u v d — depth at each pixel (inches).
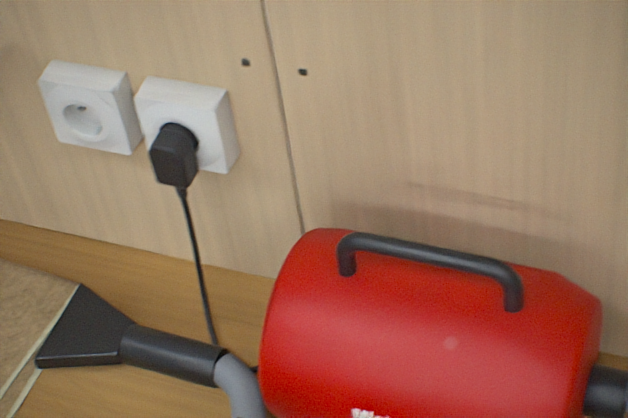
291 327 41.77
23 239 55.51
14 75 48.91
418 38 40.18
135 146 48.03
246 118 45.87
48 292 52.76
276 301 42.21
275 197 48.54
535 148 41.79
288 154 46.53
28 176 53.49
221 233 51.47
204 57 44.36
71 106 47.75
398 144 44.00
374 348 40.84
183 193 46.77
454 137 42.77
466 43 39.62
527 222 44.49
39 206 54.82
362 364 40.97
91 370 50.22
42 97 49.27
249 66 43.85
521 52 39.09
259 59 43.44
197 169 46.20
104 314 50.50
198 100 44.80
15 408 49.23
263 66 43.62
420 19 39.59
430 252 39.77
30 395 49.73
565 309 40.42
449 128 42.55
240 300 51.77
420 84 41.58
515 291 39.44
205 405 48.46
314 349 41.48
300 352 41.67
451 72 40.71
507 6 38.01
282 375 42.16
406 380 40.53
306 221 48.92
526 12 37.92
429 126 42.82
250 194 48.96
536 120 40.89
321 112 44.23
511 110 40.96
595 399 41.21
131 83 46.77
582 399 41.12
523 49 38.97
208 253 52.81
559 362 39.48
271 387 42.67
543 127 40.99
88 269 53.88
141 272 53.42
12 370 50.21
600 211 42.81
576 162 41.58
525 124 41.18
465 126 42.22
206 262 53.33
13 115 50.79
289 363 41.87
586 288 45.87
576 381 39.58
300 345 41.64
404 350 40.54
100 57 46.34
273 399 43.03
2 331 51.63
